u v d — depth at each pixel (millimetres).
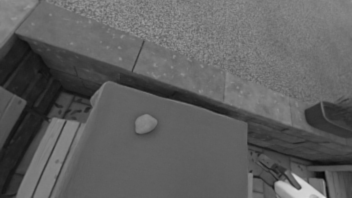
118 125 728
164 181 706
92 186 616
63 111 1323
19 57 875
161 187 694
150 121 730
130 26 1870
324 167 1782
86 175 622
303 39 3125
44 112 1282
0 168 962
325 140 1249
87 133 664
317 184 846
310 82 2669
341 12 4457
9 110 637
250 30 2639
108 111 734
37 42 789
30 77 994
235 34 2467
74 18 871
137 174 681
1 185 1007
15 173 1093
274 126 1281
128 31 1835
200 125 864
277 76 2434
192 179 749
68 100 1365
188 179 743
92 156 651
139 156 710
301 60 2824
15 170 1099
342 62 3329
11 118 651
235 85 1084
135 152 710
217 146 852
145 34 1899
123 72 892
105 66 871
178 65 987
